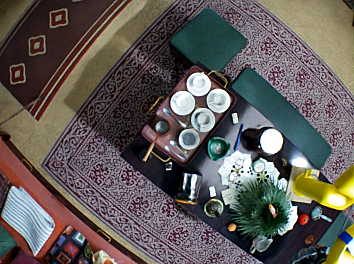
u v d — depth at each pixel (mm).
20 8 1742
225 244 1776
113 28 1755
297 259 842
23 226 1317
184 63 1521
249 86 1344
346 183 775
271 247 1181
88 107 1755
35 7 1740
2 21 1741
